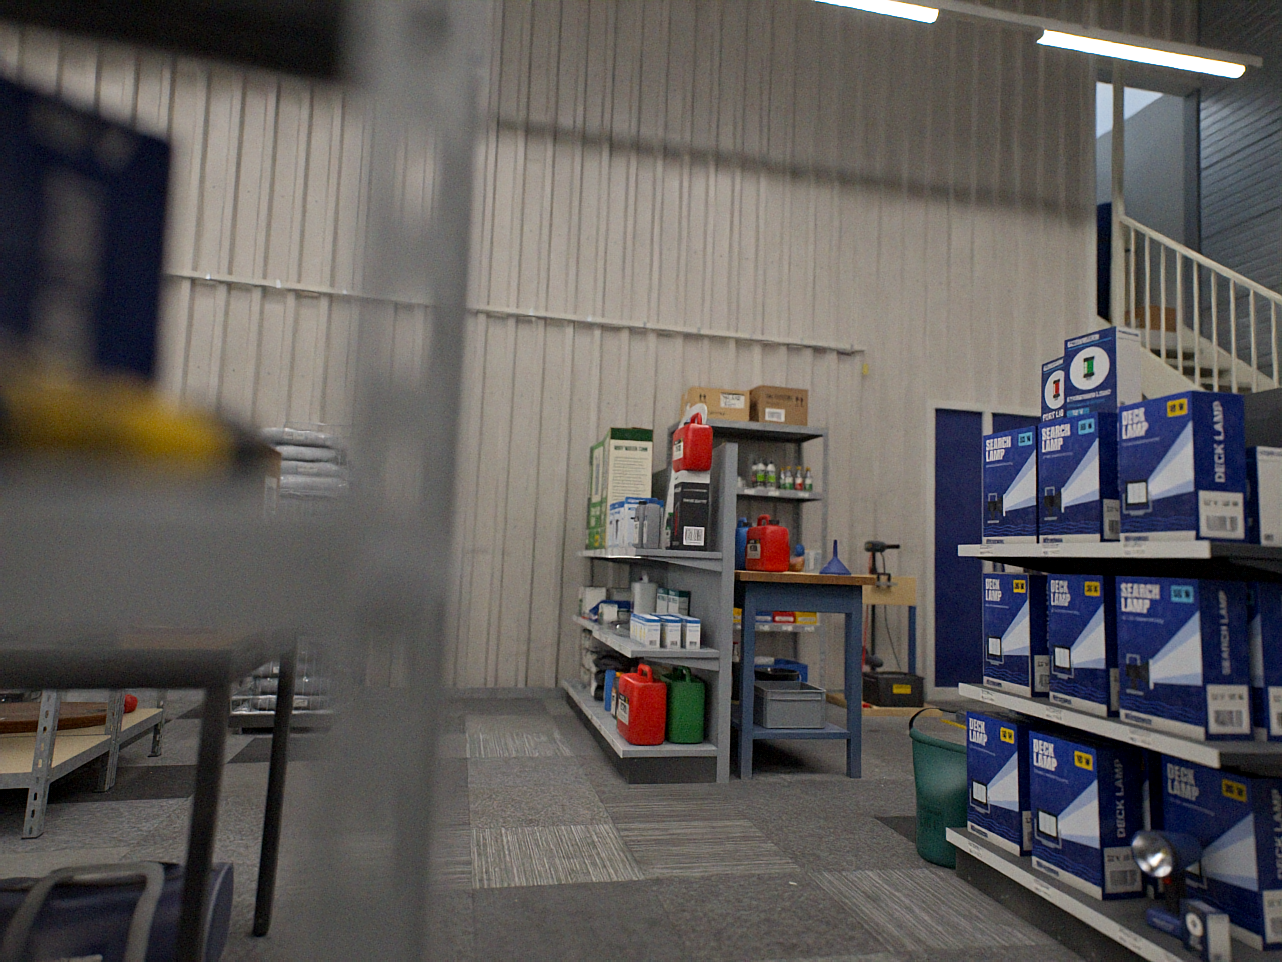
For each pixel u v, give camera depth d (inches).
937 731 190.40
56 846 99.86
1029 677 93.93
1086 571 104.50
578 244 225.81
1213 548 70.58
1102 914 77.62
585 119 230.06
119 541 9.20
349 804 9.40
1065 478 90.45
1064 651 89.29
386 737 9.55
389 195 10.13
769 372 235.93
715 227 236.14
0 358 9.08
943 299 251.15
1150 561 95.29
